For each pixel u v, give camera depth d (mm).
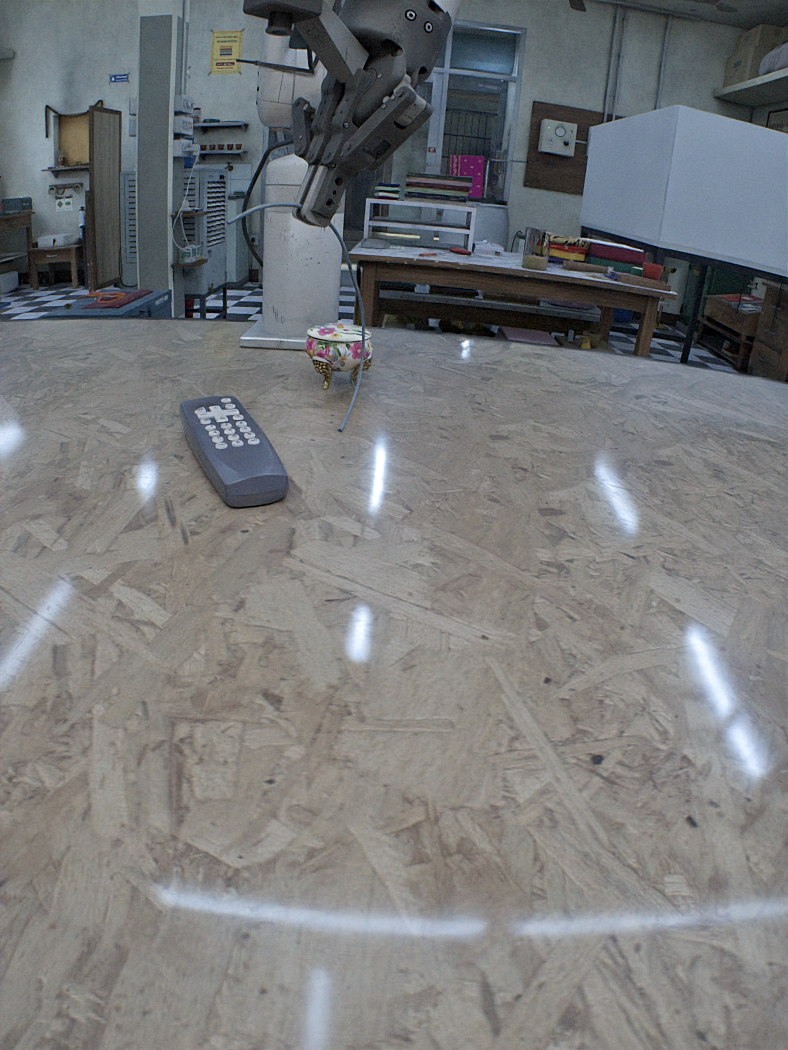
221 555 329
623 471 468
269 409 522
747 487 465
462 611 303
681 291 5590
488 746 230
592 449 501
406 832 195
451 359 705
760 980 145
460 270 2308
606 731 239
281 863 180
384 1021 137
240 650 266
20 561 305
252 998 140
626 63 4548
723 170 2377
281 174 611
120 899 160
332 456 448
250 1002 139
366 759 221
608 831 196
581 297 2333
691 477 471
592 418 570
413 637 284
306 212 375
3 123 4885
